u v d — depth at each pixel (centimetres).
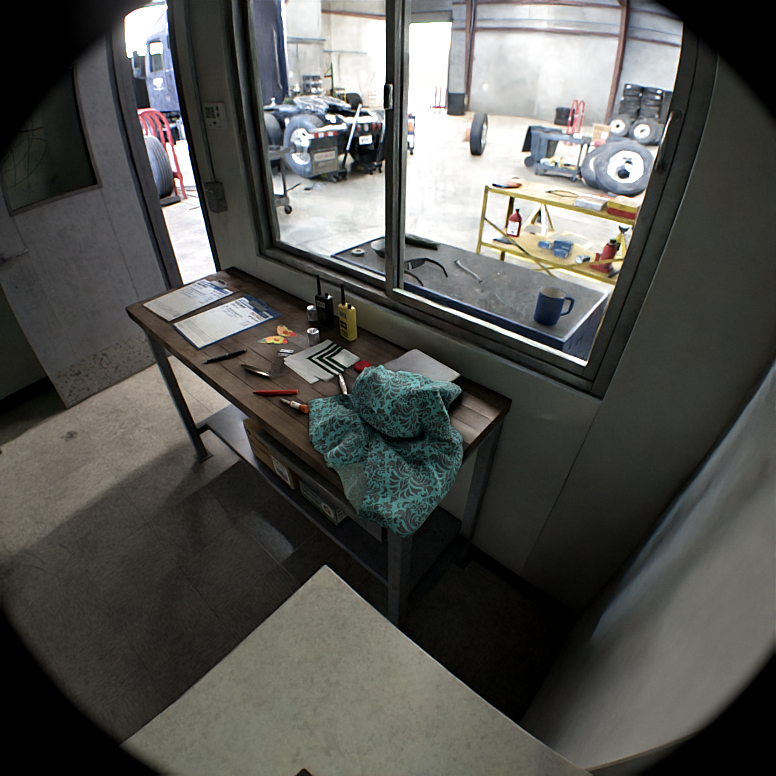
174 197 595.0
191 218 534.4
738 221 59.3
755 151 52.4
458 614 148.4
